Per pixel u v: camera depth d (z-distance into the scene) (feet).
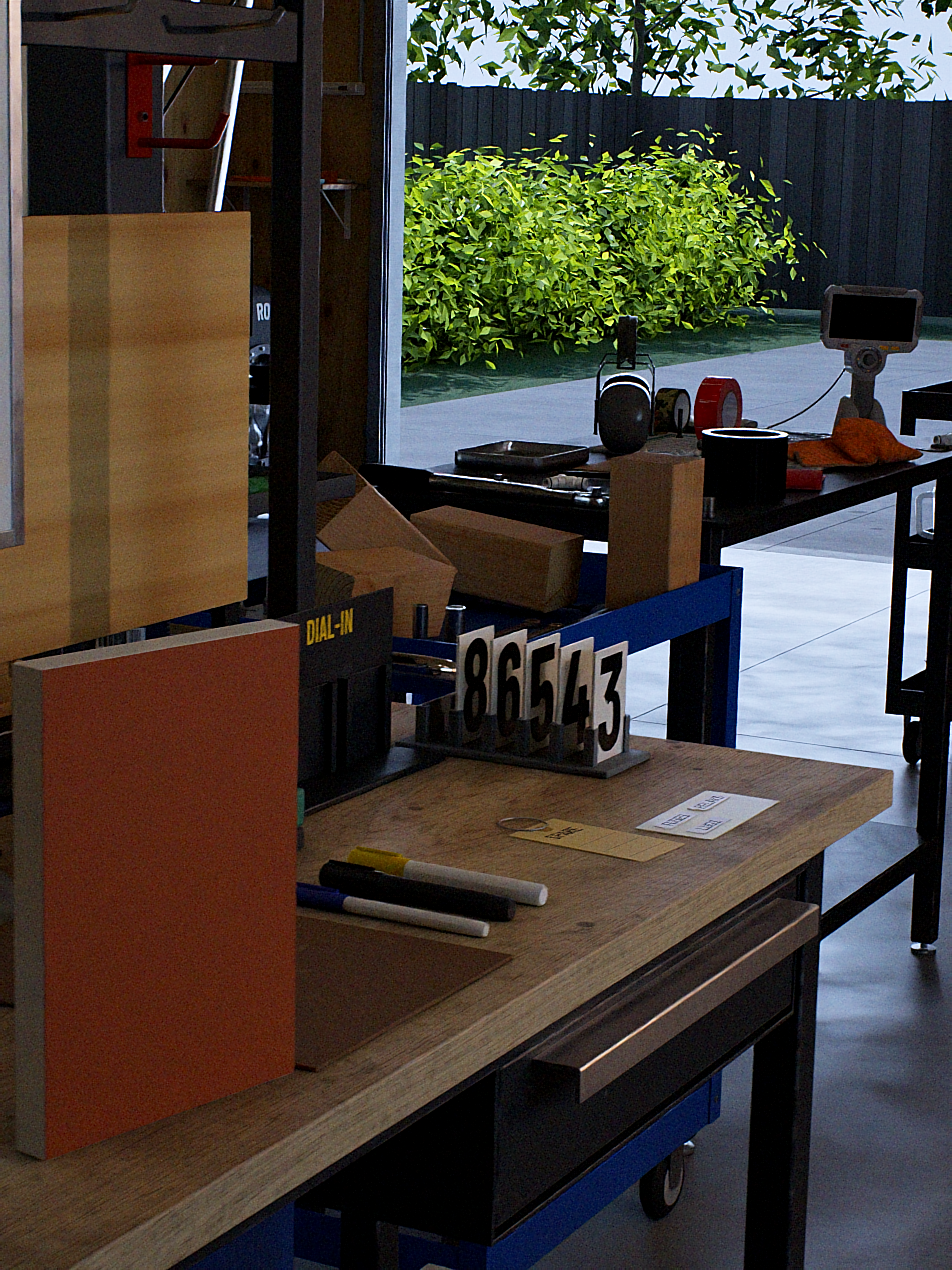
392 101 31.022
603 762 6.765
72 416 6.767
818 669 23.265
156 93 8.599
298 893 5.501
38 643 6.742
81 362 6.777
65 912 4.066
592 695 6.693
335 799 6.339
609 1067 5.465
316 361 6.926
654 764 6.841
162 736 4.173
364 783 6.484
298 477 6.914
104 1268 3.801
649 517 10.386
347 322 31.748
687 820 6.269
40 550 6.707
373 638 6.757
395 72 31.012
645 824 6.224
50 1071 4.088
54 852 4.031
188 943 4.282
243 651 4.286
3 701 7.528
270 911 4.421
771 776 6.741
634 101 73.708
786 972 6.705
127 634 7.606
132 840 4.154
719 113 72.810
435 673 8.912
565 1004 5.145
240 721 4.303
